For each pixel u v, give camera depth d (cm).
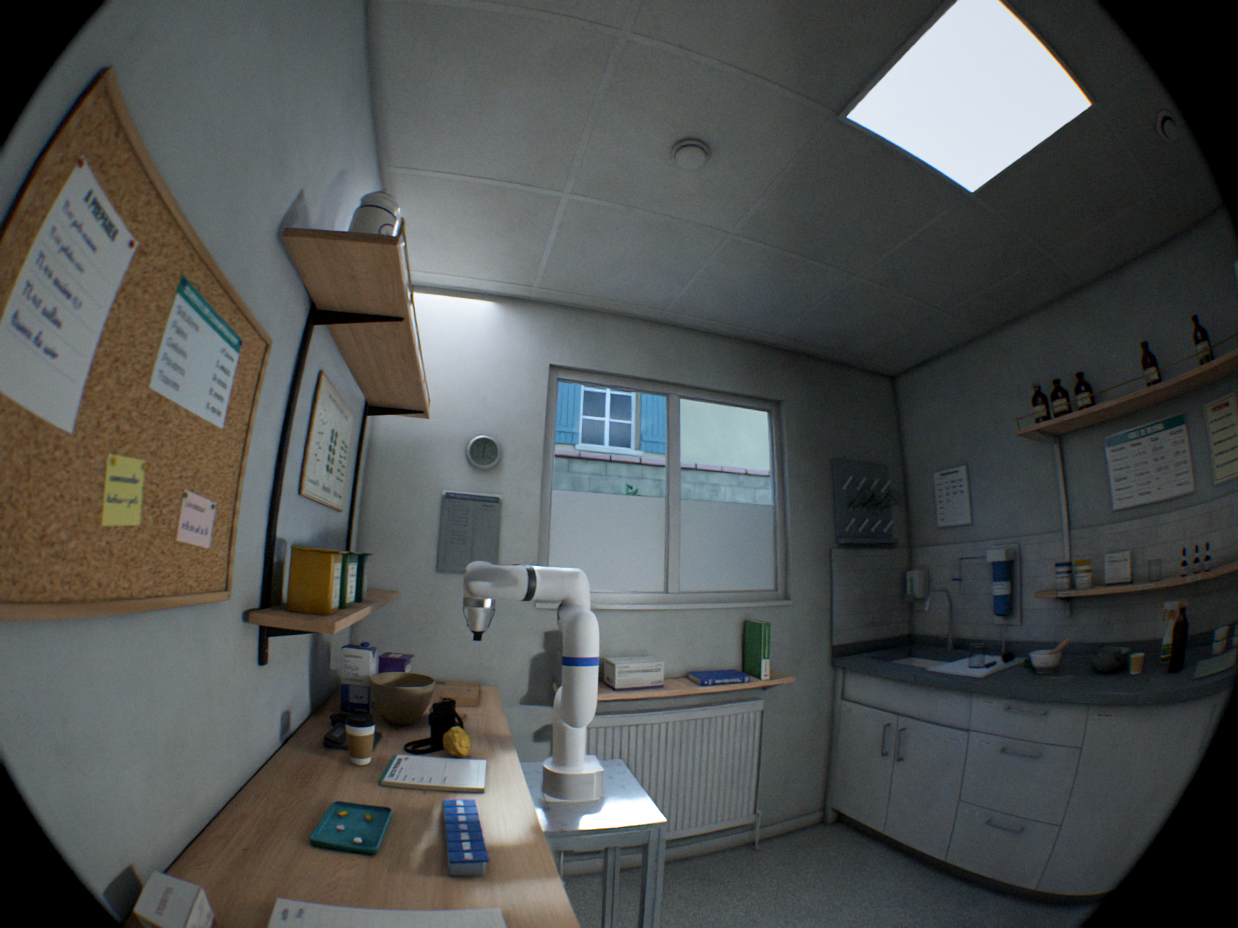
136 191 31.0
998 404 194.9
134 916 14.2
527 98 106.3
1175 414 102.1
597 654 100.8
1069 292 152.5
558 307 212.0
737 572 215.1
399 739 103.3
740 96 102.3
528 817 72.8
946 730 144.6
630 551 203.1
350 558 101.2
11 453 19.7
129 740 34.0
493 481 187.7
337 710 116.4
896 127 100.7
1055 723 101.7
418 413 169.1
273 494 85.8
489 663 172.0
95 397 31.9
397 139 117.2
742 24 81.6
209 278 51.0
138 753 35.1
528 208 150.0
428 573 173.1
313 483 110.4
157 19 20.2
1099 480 139.8
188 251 44.4
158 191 34.6
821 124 107.0
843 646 214.8
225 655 64.4
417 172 131.0
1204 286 76.9
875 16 71.4
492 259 178.8
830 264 169.4
